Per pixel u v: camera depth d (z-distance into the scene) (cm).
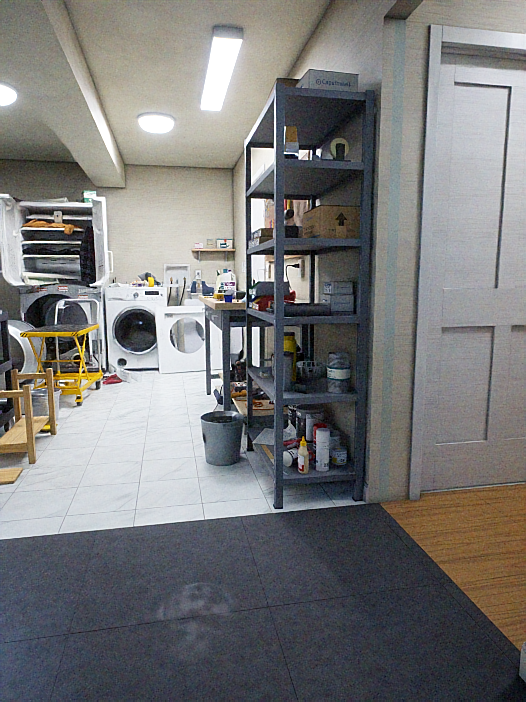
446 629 142.7
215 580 166.5
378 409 217.6
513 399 239.0
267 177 231.6
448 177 214.2
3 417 306.7
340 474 222.4
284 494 233.2
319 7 256.5
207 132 471.9
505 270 226.3
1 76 341.2
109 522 206.8
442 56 205.7
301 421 263.6
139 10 258.7
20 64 259.5
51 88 292.0
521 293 229.7
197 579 167.1
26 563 177.0
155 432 329.4
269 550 184.9
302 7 256.4
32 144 510.9
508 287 227.9
